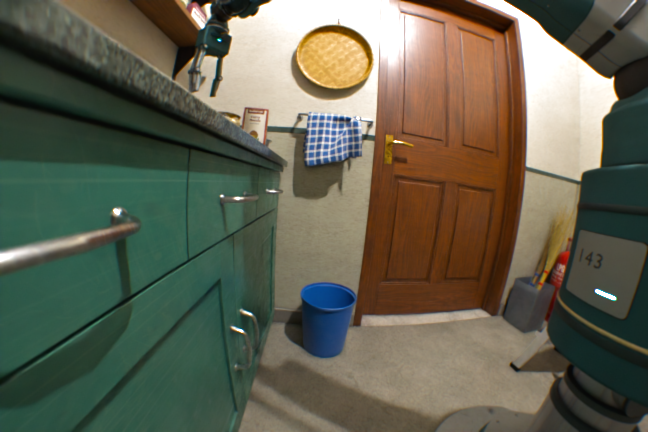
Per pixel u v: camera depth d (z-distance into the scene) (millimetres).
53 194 86
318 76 977
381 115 1011
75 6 294
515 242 1126
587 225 246
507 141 1164
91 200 117
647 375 122
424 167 1161
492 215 1217
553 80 1021
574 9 184
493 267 1245
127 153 149
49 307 80
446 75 1112
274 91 981
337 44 959
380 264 1212
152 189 190
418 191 1178
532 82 1019
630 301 157
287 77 975
